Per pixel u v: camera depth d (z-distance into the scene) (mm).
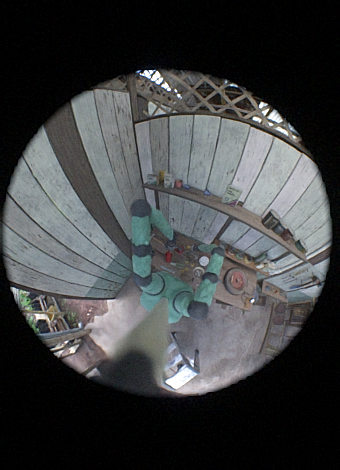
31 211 207
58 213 383
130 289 1629
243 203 580
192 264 1107
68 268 550
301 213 275
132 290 1619
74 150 288
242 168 423
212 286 413
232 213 553
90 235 699
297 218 318
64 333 494
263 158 290
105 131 363
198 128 369
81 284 716
